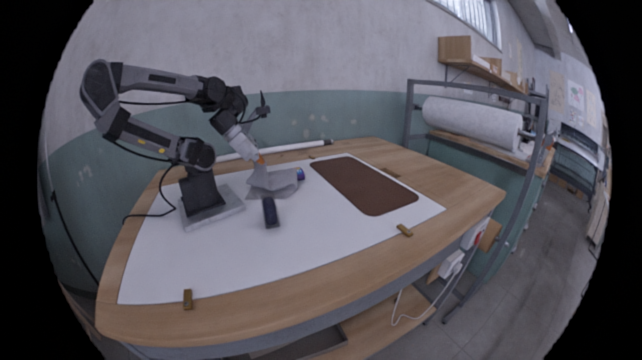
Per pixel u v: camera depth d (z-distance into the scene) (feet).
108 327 0.355
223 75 2.282
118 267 0.772
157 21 1.553
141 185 2.214
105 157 1.795
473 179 1.927
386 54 3.167
